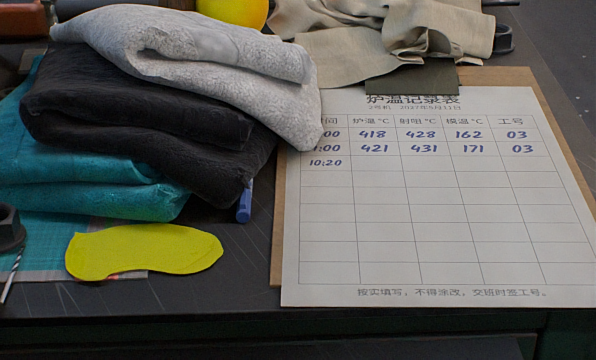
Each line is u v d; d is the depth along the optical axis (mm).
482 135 713
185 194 622
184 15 704
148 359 578
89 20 688
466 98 768
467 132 717
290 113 665
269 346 589
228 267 572
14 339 576
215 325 579
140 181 605
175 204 619
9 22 866
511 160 680
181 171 604
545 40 2919
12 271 560
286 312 537
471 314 585
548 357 609
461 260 573
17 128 654
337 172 664
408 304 536
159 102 616
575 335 599
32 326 533
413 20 813
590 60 2788
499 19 929
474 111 747
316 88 751
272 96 662
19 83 797
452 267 567
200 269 567
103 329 575
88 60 678
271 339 592
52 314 532
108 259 572
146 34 630
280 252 581
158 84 652
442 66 792
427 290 548
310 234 597
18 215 594
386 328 587
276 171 666
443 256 577
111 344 587
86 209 603
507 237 595
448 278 558
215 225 611
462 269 565
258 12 836
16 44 870
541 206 627
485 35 843
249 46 665
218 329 580
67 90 604
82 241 587
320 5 890
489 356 582
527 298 542
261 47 669
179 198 627
